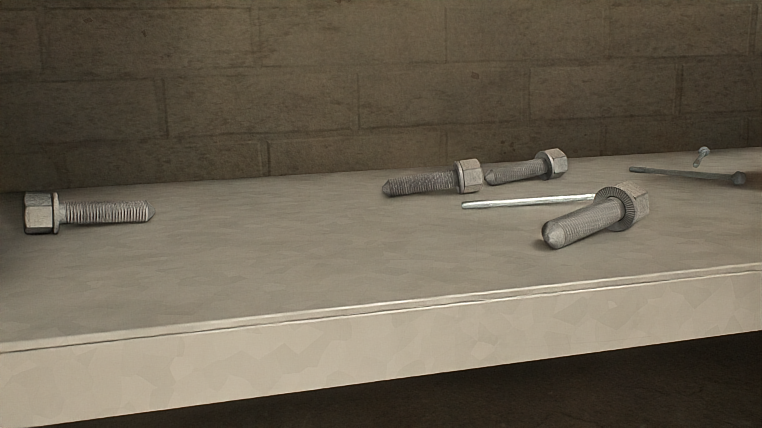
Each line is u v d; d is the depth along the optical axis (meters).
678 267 0.295
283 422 0.528
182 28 0.689
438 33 0.752
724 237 0.350
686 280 0.291
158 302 0.270
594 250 0.331
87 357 0.238
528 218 0.420
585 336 0.285
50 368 0.235
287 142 0.735
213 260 0.338
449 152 0.781
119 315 0.256
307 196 0.545
